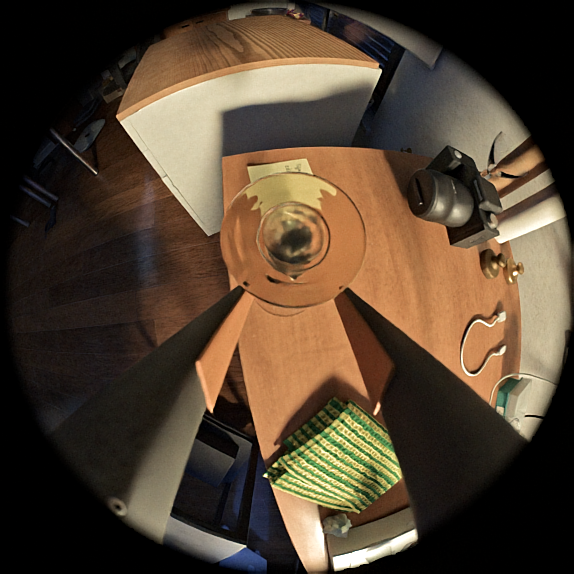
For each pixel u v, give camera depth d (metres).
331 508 0.177
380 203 0.245
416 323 0.228
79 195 1.013
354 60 0.277
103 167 1.048
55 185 1.021
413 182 0.214
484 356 0.226
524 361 0.231
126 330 0.928
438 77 0.256
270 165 0.244
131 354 0.913
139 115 0.269
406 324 0.227
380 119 0.623
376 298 0.229
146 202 1.020
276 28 0.305
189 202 0.681
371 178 0.249
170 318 0.950
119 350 0.911
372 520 0.183
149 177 1.041
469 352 0.226
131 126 0.284
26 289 0.883
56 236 0.964
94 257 0.965
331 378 0.217
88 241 0.975
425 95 0.347
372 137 0.731
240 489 0.837
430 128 0.404
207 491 0.819
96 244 0.975
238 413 0.908
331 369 0.218
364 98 0.420
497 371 0.224
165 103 0.277
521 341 0.250
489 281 0.242
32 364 0.800
